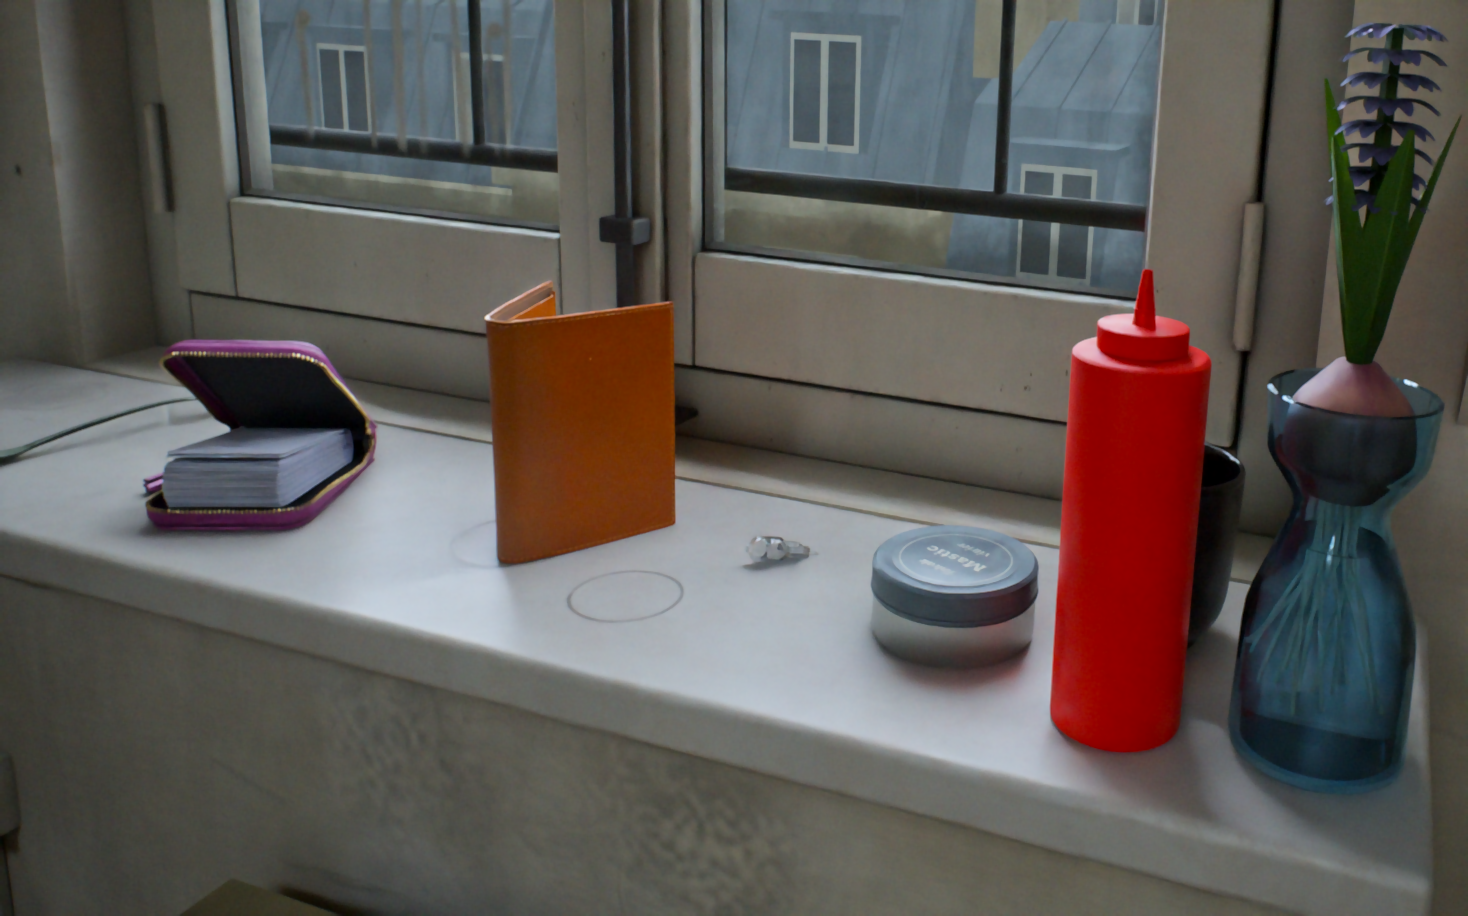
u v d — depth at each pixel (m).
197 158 0.915
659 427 0.672
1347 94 0.594
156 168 0.918
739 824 0.802
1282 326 0.688
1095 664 0.488
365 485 0.726
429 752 0.881
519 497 0.627
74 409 0.830
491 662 0.549
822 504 0.735
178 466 0.651
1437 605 0.627
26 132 0.895
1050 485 0.752
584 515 0.651
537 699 0.544
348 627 0.574
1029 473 0.755
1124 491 0.470
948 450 0.770
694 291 0.799
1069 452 0.488
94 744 1.004
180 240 0.937
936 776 0.484
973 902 0.754
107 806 1.014
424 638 0.561
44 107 0.884
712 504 0.723
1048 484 0.752
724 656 0.554
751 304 0.786
